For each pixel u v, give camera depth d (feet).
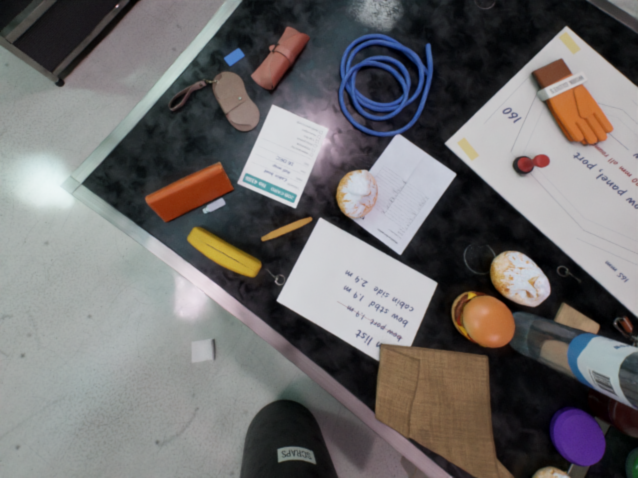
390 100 2.306
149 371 4.423
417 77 2.342
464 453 2.002
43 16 4.050
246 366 4.511
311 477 3.126
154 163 2.127
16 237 4.543
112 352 4.425
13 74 4.842
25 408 4.284
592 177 2.311
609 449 2.086
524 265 2.045
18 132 4.735
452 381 2.069
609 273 2.226
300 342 2.038
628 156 2.348
